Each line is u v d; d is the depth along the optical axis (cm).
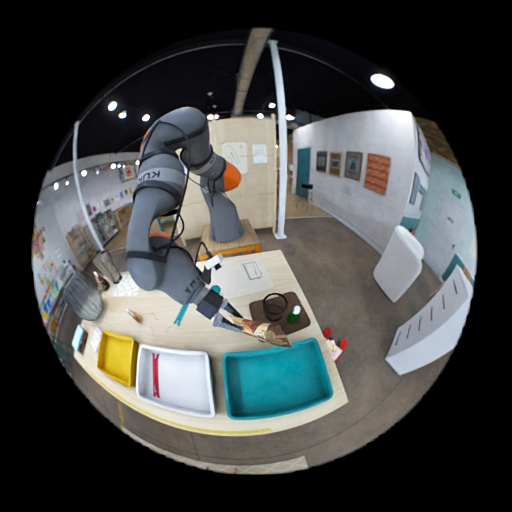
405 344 34.9
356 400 29.3
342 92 94.4
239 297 50.1
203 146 29.9
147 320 37.8
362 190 191.5
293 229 257.3
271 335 19.7
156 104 118.6
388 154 92.0
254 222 224.5
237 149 145.6
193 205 184.4
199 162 36.7
